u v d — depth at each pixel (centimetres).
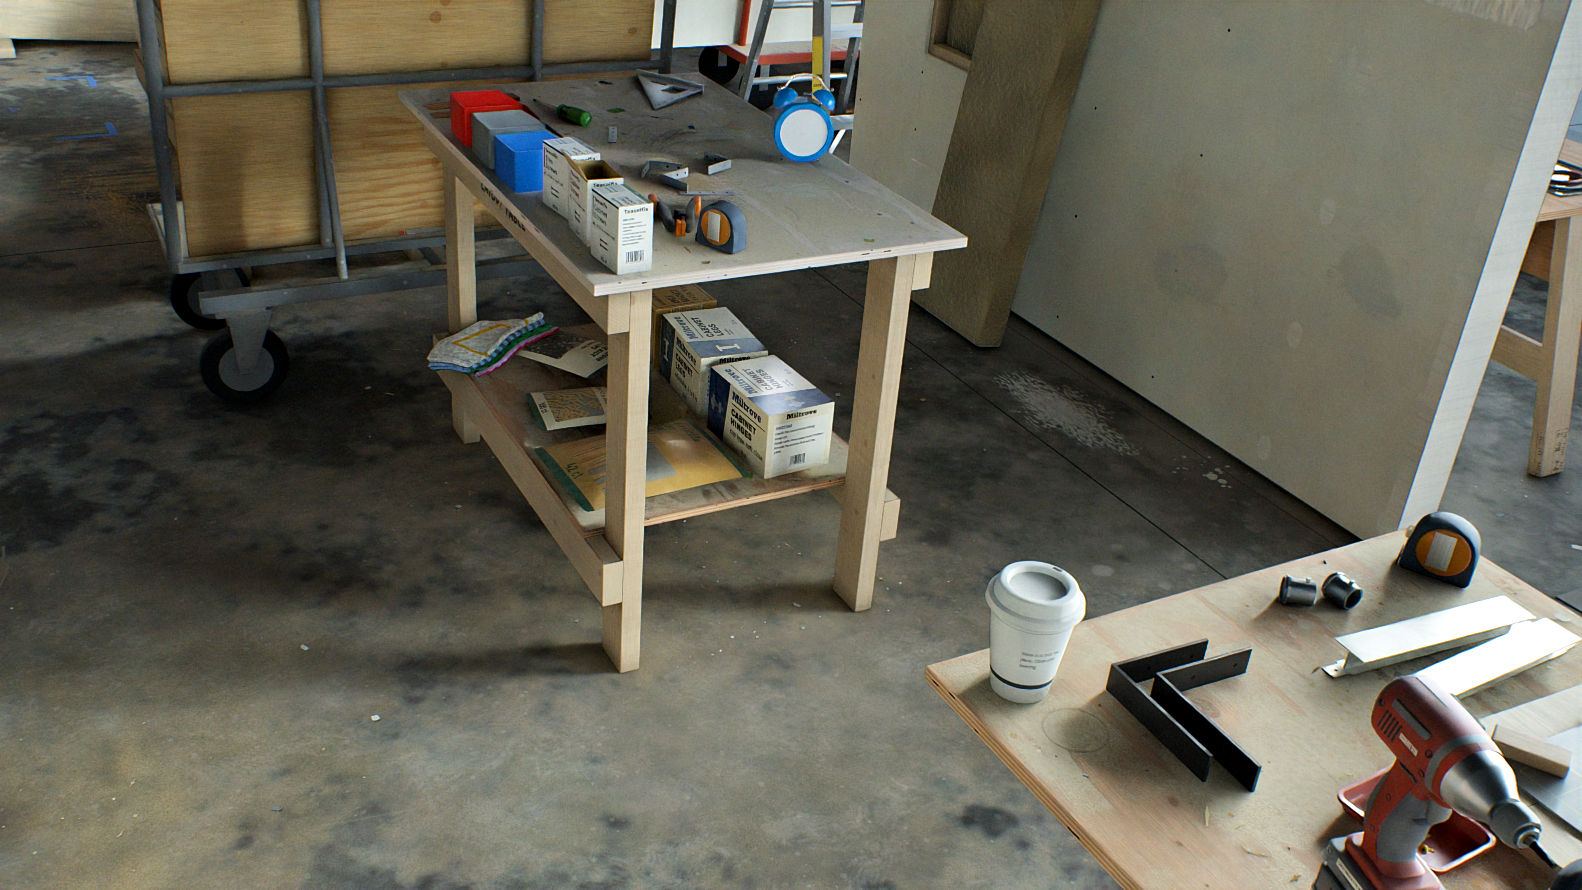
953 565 310.2
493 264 361.2
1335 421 331.5
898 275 257.5
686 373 305.0
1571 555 334.6
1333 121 317.7
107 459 320.6
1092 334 401.1
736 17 583.6
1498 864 130.9
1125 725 144.0
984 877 231.4
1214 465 359.2
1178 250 366.3
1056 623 139.0
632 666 269.9
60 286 397.0
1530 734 144.9
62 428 330.8
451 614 281.0
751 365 295.0
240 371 341.4
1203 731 141.5
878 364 267.5
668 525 315.2
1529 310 469.1
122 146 499.6
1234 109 342.0
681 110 310.1
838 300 431.3
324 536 301.0
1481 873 129.7
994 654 144.8
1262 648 157.4
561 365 314.0
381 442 336.7
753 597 294.0
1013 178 390.7
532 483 284.1
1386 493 322.4
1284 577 165.3
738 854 231.5
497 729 253.0
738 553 307.7
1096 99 383.3
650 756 250.0
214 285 373.6
